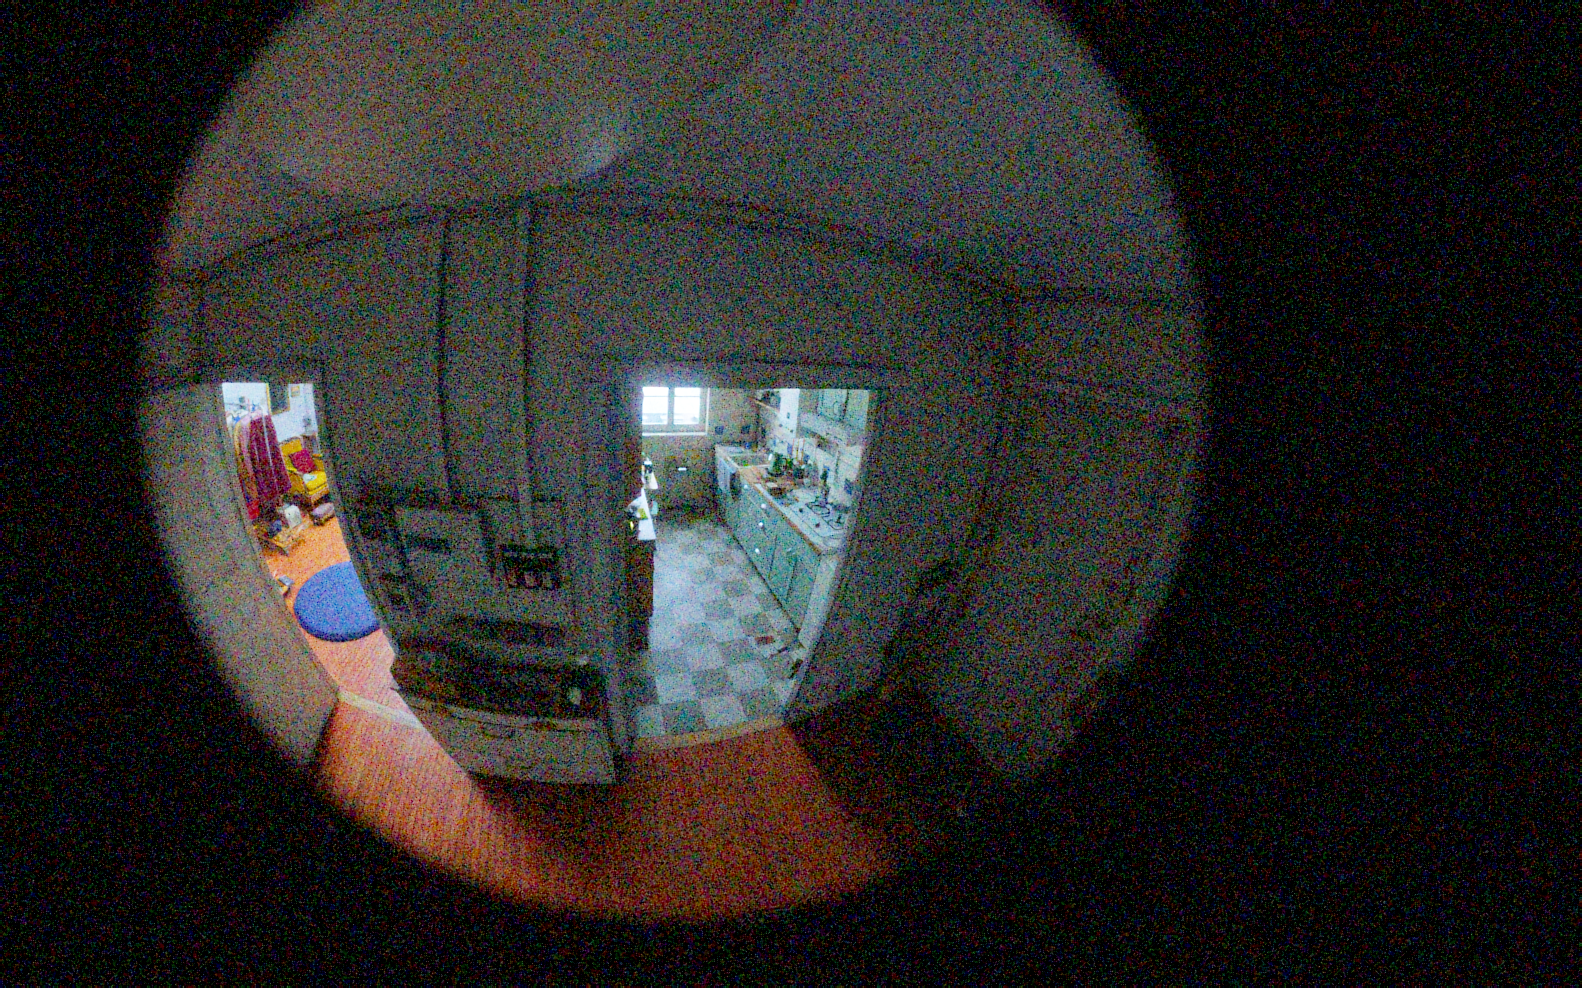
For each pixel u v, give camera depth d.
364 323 0.778
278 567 1.642
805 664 1.400
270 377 0.690
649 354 0.954
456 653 0.916
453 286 0.825
